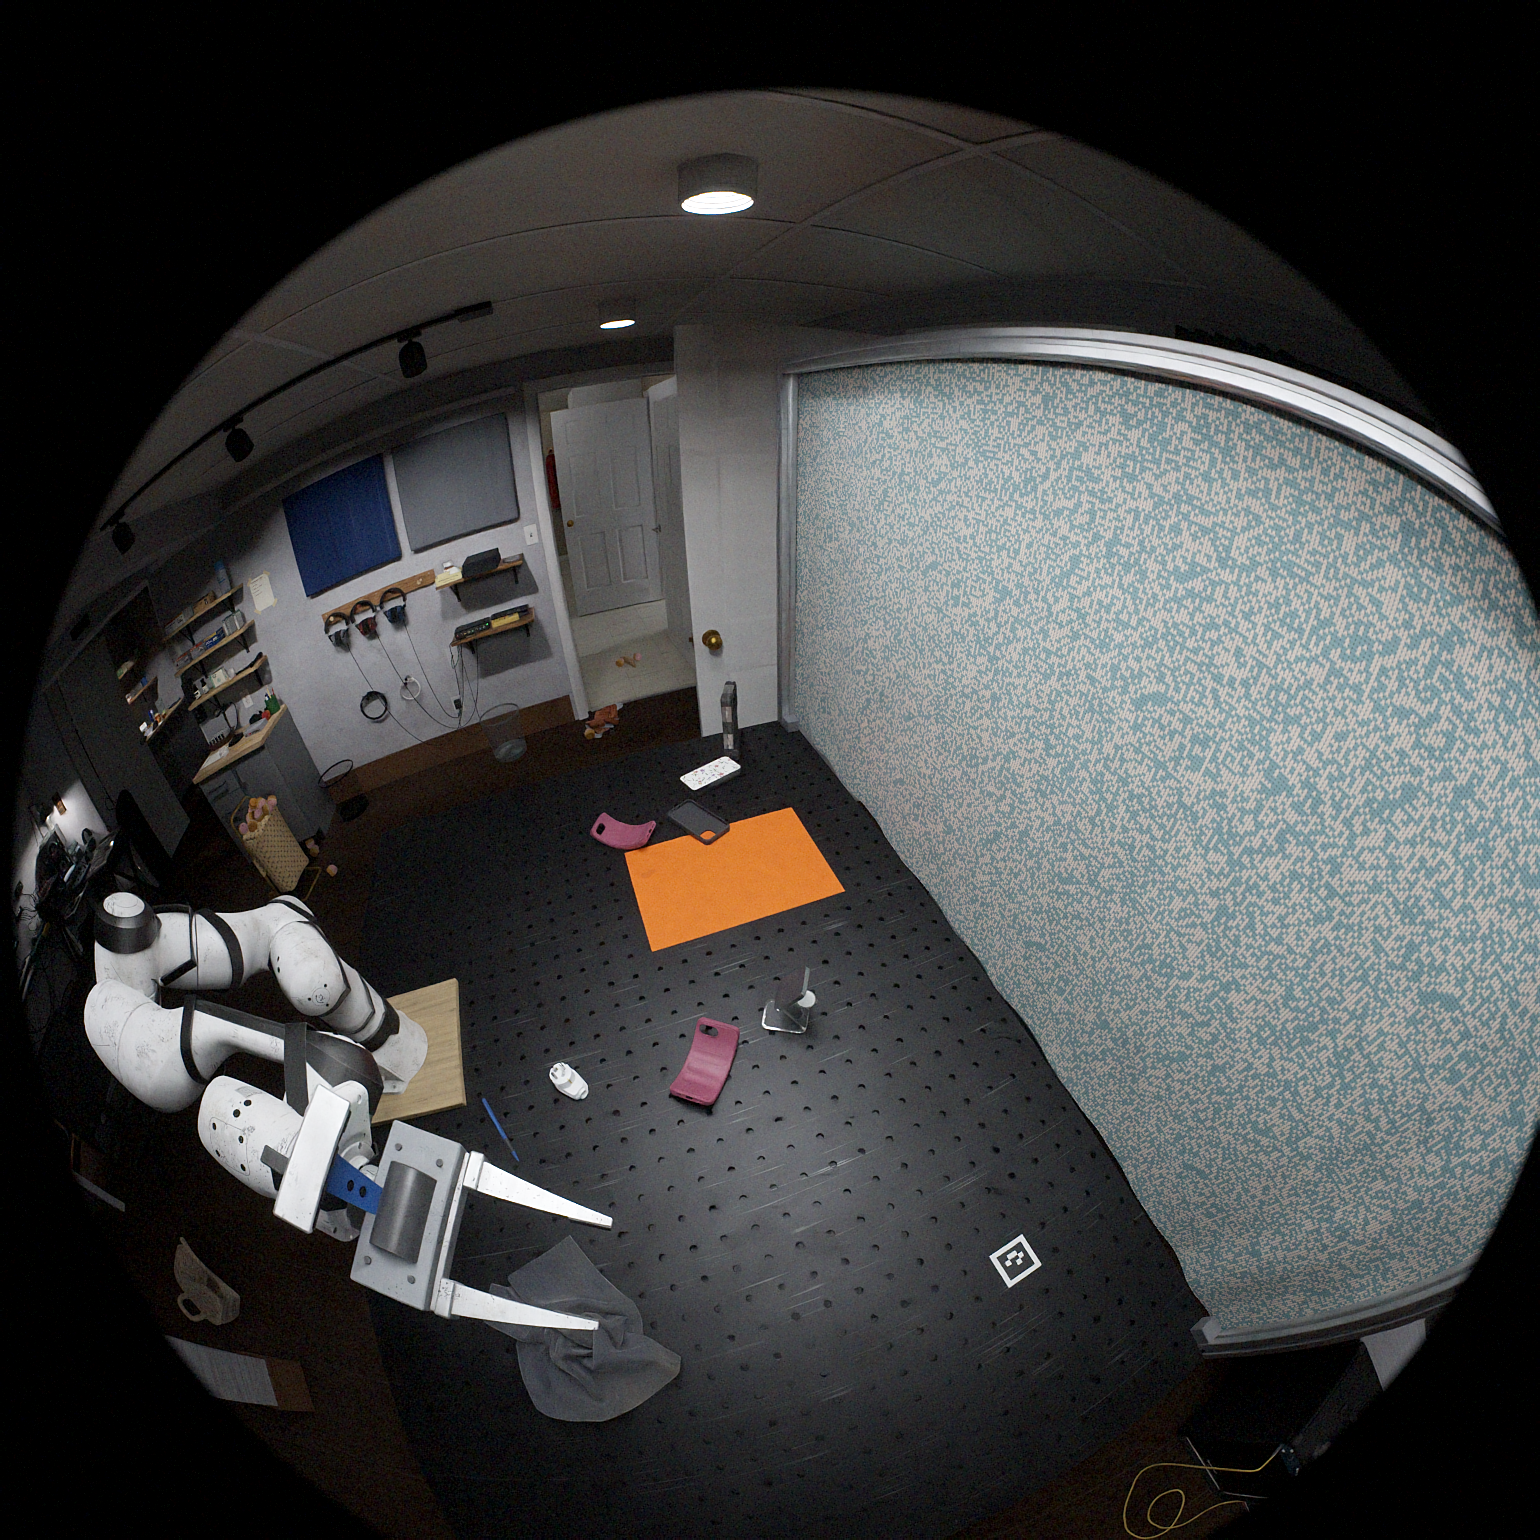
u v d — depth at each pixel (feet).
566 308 3.267
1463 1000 0.633
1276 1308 1.212
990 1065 2.904
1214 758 1.509
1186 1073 1.904
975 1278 2.070
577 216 1.279
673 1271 2.111
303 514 4.836
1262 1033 1.488
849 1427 1.557
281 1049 1.073
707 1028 3.113
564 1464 1.258
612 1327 1.784
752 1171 2.502
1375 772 0.905
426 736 9.009
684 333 3.200
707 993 3.241
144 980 0.912
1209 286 1.127
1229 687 1.356
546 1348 1.662
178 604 4.111
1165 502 1.266
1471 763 0.558
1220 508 1.080
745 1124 2.682
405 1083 2.578
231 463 2.811
